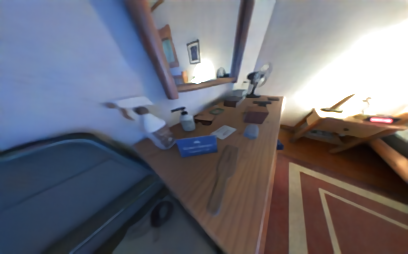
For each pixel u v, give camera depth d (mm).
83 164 272
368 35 700
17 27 150
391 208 642
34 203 224
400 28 627
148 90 347
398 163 671
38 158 213
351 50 777
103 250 316
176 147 353
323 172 887
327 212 642
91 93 243
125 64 267
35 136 208
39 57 173
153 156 319
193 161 291
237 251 140
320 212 644
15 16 146
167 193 459
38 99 191
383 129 737
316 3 729
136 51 272
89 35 202
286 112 1394
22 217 217
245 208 184
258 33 854
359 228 571
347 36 747
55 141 197
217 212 162
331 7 707
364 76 723
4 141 184
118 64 256
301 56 951
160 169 273
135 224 365
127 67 273
